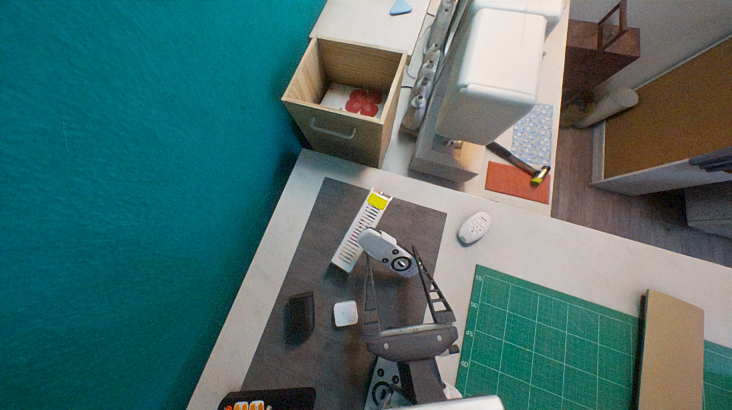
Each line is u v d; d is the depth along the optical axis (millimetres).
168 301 260
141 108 176
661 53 1041
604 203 1285
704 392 257
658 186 1122
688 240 1191
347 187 373
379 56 334
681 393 243
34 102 125
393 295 317
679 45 991
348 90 412
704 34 930
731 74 861
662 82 1096
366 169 381
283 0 294
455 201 351
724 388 256
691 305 266
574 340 282
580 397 264
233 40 239
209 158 255
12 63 115
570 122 1373
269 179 397
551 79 621
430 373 175
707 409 252
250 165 332
